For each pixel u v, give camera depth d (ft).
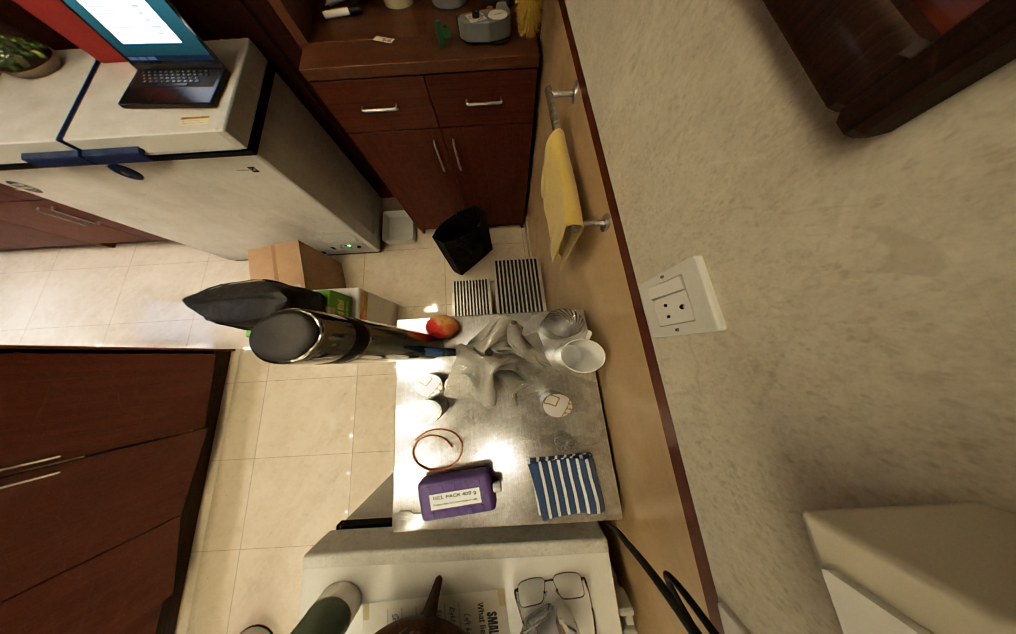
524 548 1.320
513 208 4.243
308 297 2.611
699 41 0.612
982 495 0.294
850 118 0.331
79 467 2.689
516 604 1.262
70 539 2.640
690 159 0.677
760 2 0.472
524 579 1.288
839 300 0.403
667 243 0.804
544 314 1.633
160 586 3.199
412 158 3.068
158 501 3.297
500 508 1.346
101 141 2.211
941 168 0.300
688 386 0.774
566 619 1.154
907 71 0.283
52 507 2.533
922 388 0.330
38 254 5.046
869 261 0.366
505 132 2.782
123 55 2.229
